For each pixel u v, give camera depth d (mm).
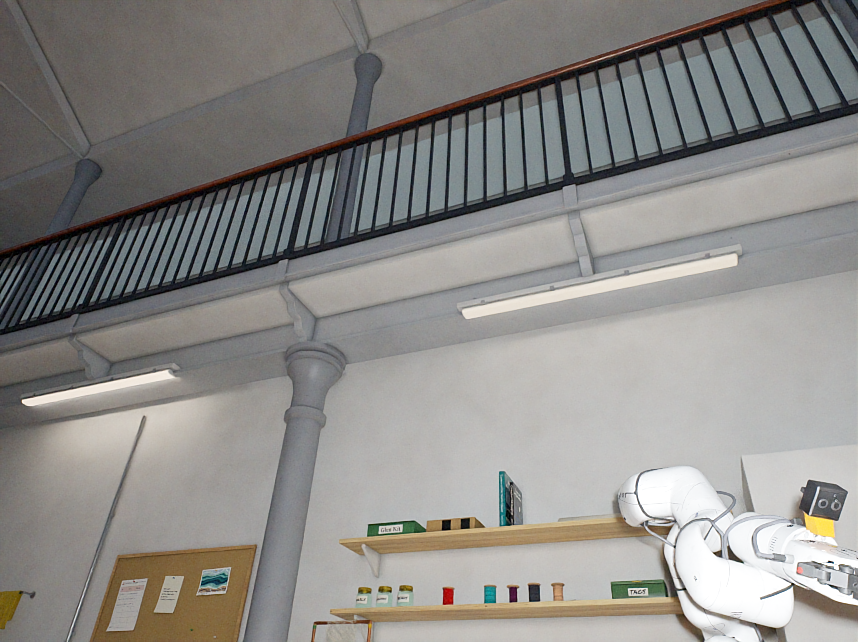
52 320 4718
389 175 7456
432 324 3772
